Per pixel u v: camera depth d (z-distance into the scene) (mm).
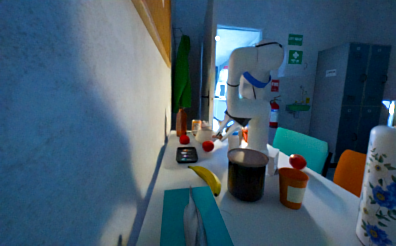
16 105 93
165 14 734
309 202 409
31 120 102
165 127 930
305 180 391
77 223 150
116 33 230
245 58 468
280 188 402
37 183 107
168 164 606
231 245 227
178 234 242
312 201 413
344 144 2100
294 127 2482
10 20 89
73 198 143
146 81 425
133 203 325
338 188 476
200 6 2072
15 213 93
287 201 385
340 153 2104
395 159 244
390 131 253
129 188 298
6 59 87
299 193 369
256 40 3921
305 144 901
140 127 371
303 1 2244
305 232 317
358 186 617
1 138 85
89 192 168
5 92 87
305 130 2514
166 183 477
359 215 303
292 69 2194
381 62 2014
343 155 684
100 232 193
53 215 121
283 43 2284
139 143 364
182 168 576
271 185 482
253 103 565
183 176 520
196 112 2232
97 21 179
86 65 160
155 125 580
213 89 1300
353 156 652
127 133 283
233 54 484
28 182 101
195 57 2147
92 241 175
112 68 219
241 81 683
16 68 93
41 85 109
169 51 978
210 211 292
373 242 270
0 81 85
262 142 569
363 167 615
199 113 2243
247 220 343
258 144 571
